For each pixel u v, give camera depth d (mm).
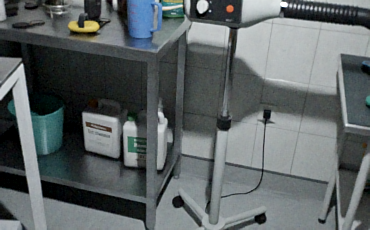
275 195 2252
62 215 2053
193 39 2008
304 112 2030
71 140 2244
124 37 1607
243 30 1925
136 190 1921
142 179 1991
